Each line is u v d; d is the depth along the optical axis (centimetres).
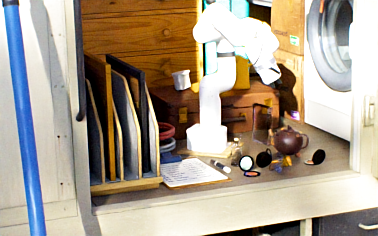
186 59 379.0
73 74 242.0
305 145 304.4
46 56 238.7
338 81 314.4
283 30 359.8
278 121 350.3
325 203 283.4
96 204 261.1
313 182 279.7
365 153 284.8
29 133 213.9
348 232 292.8
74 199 251.0
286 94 364.3
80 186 250.5
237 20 299.8
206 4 380.2
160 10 369.5
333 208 285.0
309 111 349.0
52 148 245.5
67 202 250.1
